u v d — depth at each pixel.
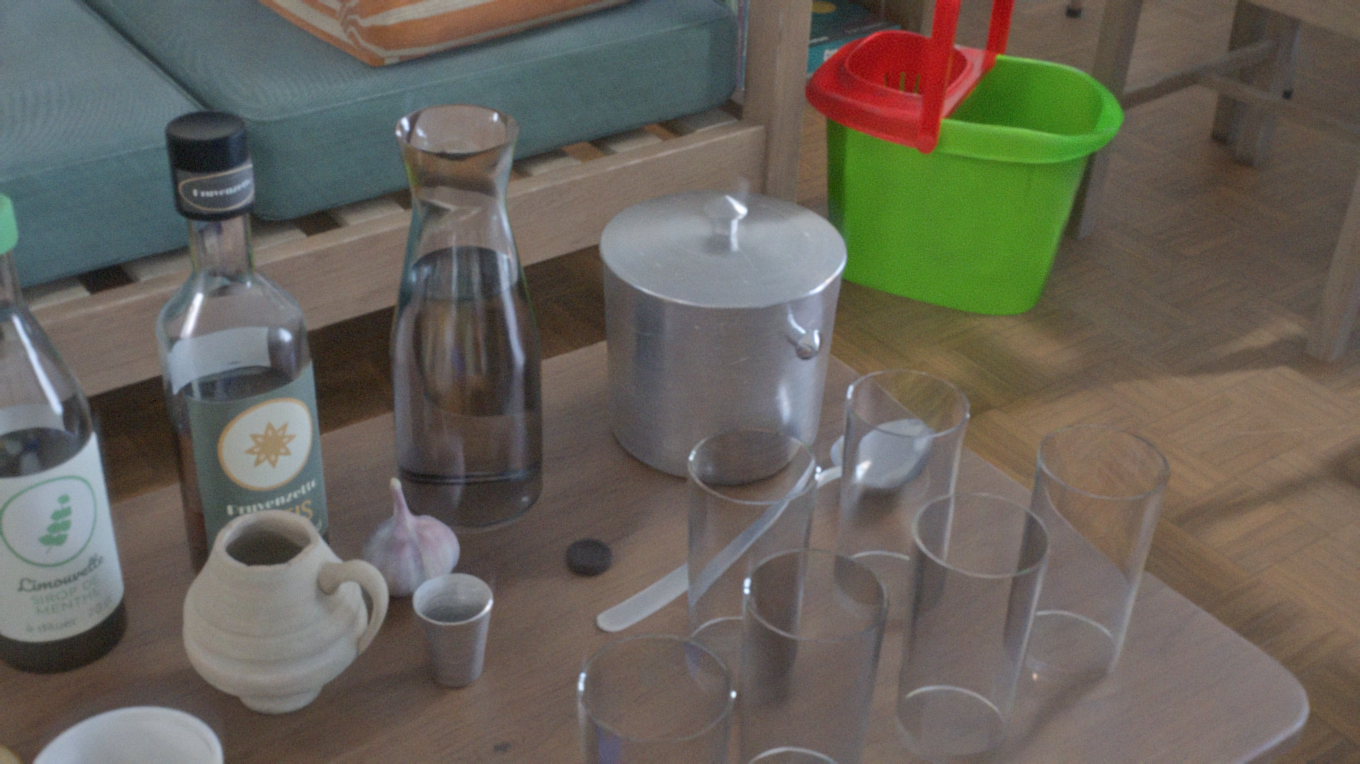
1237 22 2.483
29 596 0.899
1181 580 1.670
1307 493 1.801
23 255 1.489
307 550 0.869
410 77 1.665
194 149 0.852
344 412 1.872
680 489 1.096
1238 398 1.956
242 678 0.864
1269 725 0.930
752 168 1.929
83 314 1.517
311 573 0.868
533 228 1.779
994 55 2.132
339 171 1.640
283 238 1.643
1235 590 1.659
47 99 1.561
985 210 2.013
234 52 1.691
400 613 0.984
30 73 1.622
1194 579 1.672
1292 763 1.463
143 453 1.794
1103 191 2.410
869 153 2.039
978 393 1.947
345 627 0.882
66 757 0.831
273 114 1.590
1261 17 2.461
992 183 1.988
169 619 0.974
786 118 1.910
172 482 1.752
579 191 1.793
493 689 0.933
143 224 1.543
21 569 0.889
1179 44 2.909
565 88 1.755
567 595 1.003
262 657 0.858
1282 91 2.446
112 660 0.943
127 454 1.792
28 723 0.901
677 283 1.036
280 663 0.862
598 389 1.194
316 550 0.874
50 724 0.900
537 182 1.768
